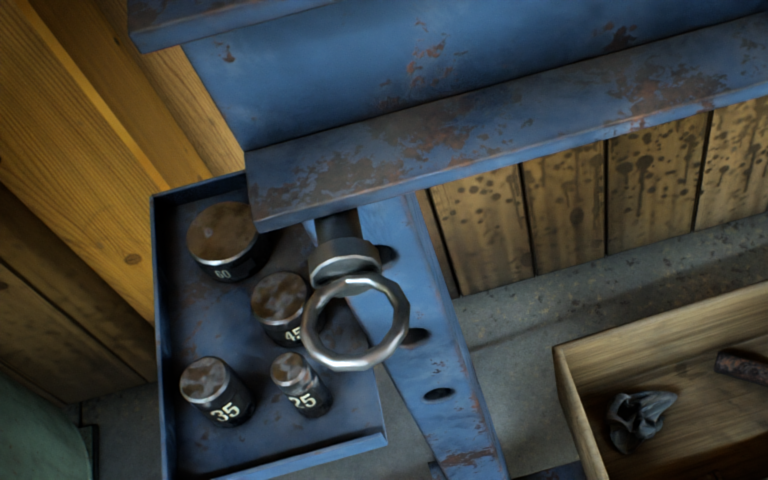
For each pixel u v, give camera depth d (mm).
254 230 625
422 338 621
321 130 394
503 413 1362
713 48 391
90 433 1411
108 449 1413
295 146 391
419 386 681
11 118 749
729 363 1163
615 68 392
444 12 353
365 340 603
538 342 1417
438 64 377
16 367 1326
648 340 1109
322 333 610
